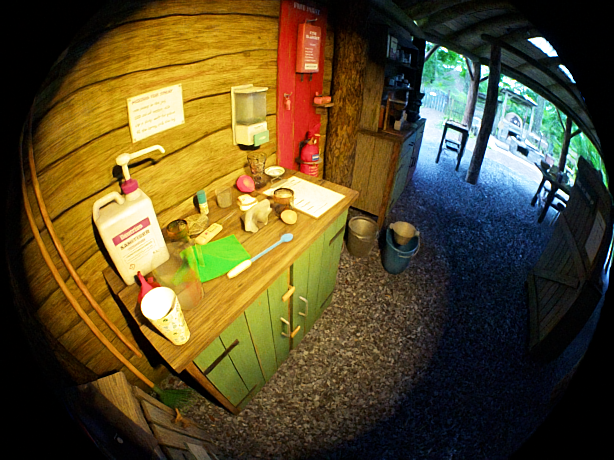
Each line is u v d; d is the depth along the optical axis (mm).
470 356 1284
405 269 1941
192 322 574
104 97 472
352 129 1580
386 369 1278
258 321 796
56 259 476
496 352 1266
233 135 1007
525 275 1852
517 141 5619
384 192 2113
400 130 2034
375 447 892
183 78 689
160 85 628
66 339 518
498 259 2049
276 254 795
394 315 1600
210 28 654
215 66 775
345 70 1321
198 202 912
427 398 1098
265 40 900
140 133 642
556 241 1301
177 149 813
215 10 616
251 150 1159
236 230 878
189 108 778
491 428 802
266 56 962
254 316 760
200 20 601
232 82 881
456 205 2833
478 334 1412
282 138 1292
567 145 2671
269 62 992
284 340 1094
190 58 669
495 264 1987
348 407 1101
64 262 473
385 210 2207
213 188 1051
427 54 2846
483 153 3086
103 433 262
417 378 1210
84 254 587
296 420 1028
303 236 871
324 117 1608
